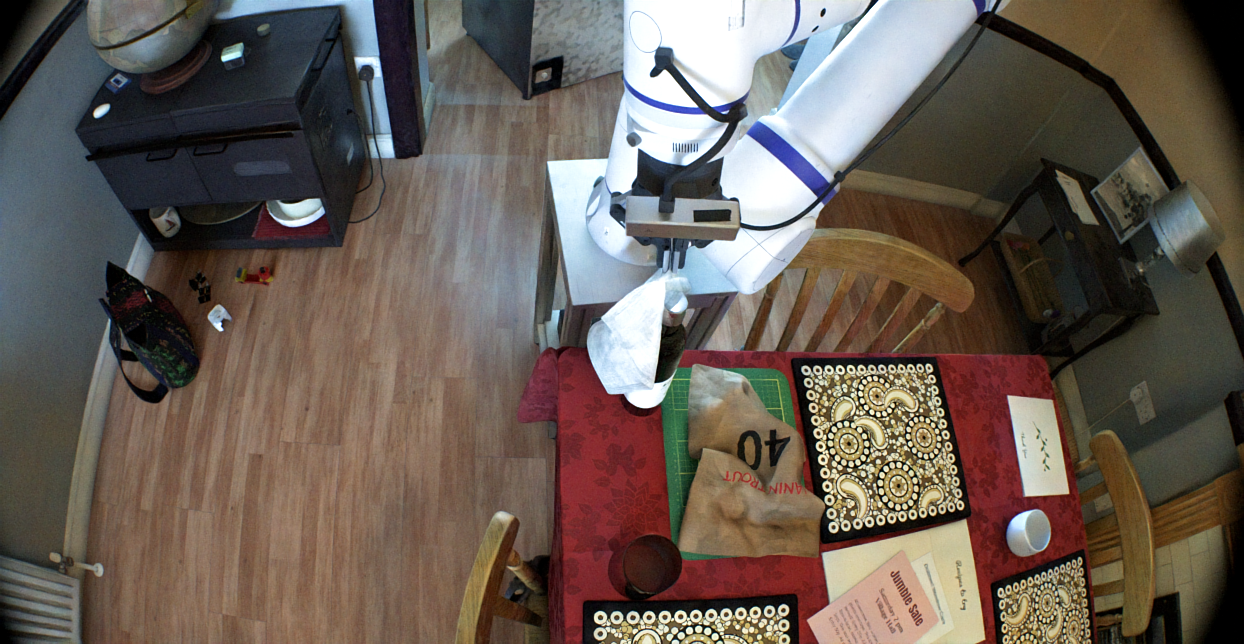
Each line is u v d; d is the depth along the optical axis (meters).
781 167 0.761
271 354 1.607
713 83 0.386
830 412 0.938
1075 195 1.570
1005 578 0.833
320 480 1.469
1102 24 1.344
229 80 1.212
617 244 1.009
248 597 1.279
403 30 1.528
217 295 1.662
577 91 2.296
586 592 0.763
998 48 1.561
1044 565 0.850
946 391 0.997
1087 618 0.803
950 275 1.024
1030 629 0.789
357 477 1.492
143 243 1.615
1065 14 1.358
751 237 0.785
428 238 1.870
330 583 1.347
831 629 0.769
